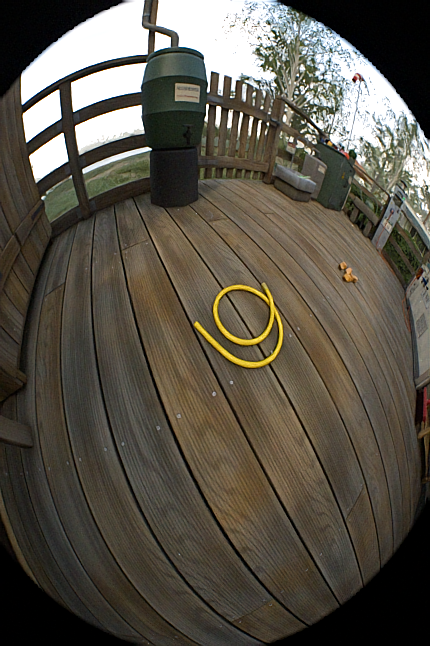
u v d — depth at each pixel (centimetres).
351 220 157.6
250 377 38.5
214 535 19.6
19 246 31.2
